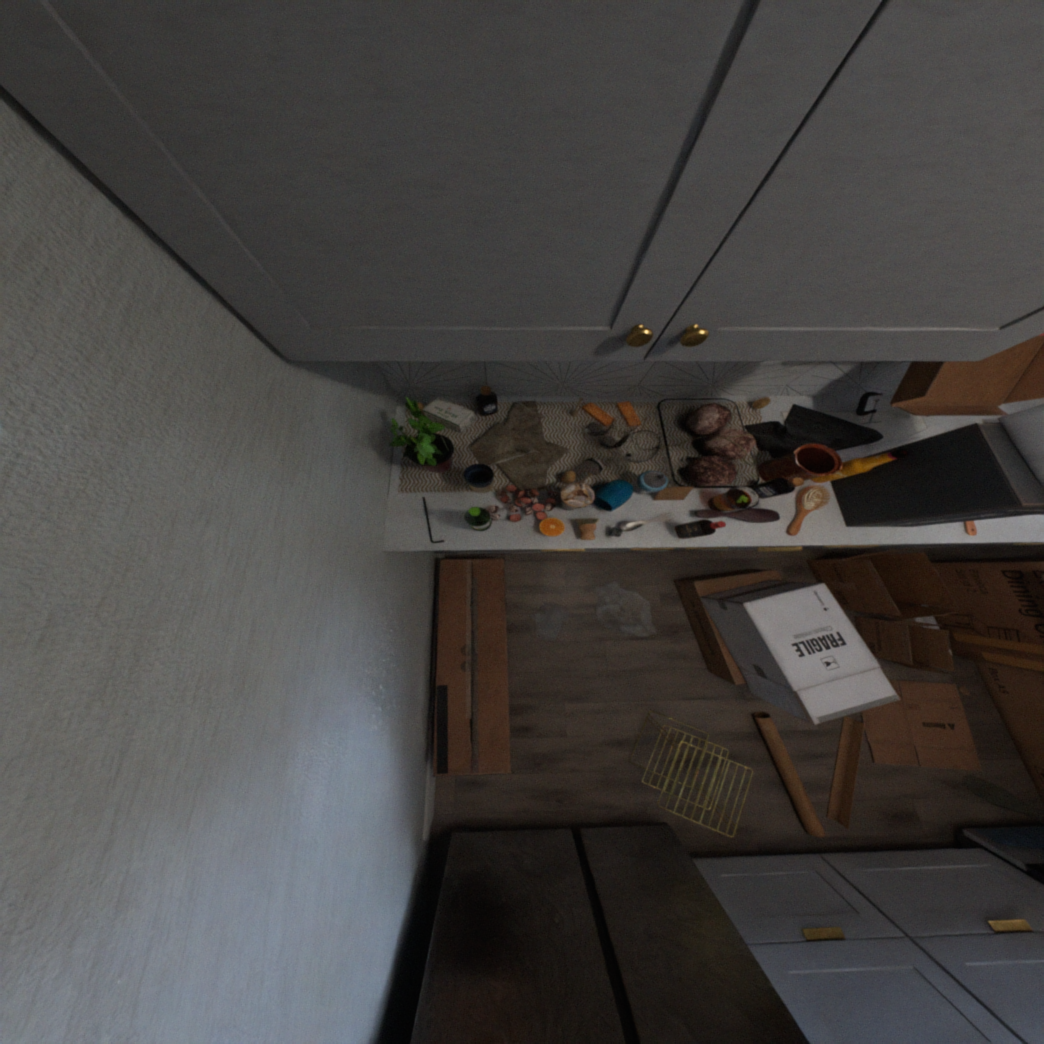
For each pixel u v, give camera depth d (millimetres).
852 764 1488
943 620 1689
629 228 317
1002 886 1178
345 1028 664
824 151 256
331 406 656
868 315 433
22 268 234
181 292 351
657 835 1299
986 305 419
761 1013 781
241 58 208
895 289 392
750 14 193
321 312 414
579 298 399
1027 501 633
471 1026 767
